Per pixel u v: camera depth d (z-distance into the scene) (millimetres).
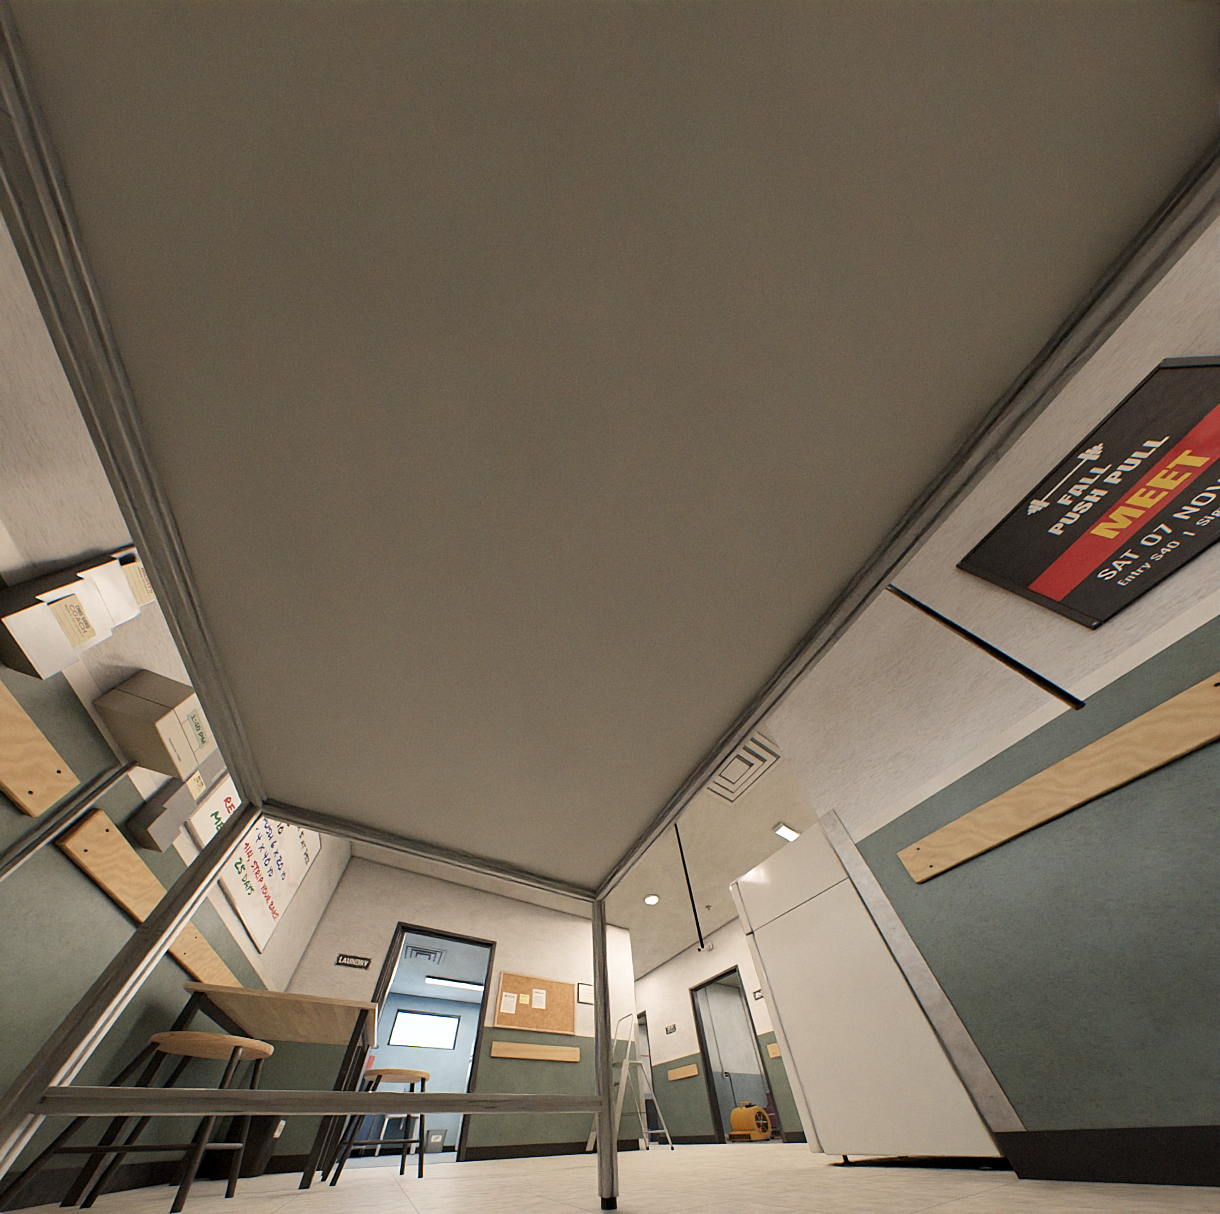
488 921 3958
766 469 432
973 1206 599
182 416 382
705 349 362
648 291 335
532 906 4375
